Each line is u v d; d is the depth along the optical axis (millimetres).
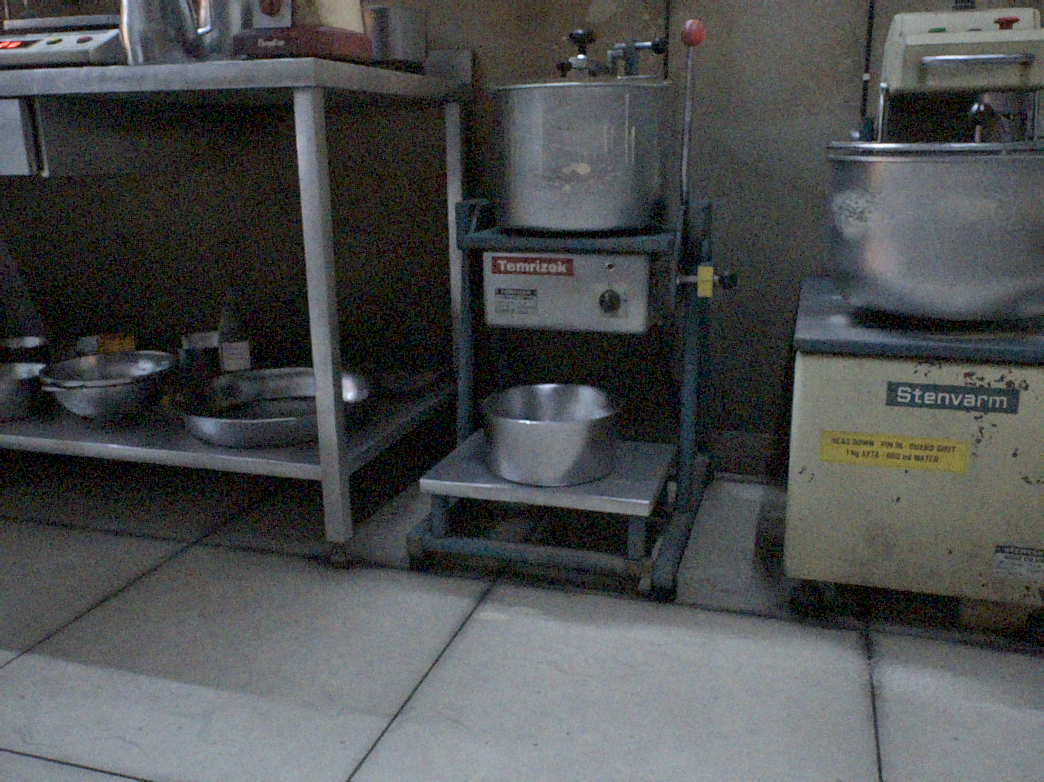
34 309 2550
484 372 2205
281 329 2338
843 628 1419
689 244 1615
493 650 1369
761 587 1552
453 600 1520
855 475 1353
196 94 1604
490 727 1189
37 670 1330
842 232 1353
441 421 2269
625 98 1519
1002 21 1307
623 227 1576
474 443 1737
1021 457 1280
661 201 1621
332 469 1588
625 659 1341
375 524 1827
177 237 2358
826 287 1755
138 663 1345
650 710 1220
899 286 1284
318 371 1548
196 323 2407
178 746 1158
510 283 1639
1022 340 1279
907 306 1298
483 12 1993
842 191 1346
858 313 1491
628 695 1254
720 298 2000
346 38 1523
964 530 1327
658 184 1604
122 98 1708
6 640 1412
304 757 1135
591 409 1680
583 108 1511
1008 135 1348
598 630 1421
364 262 2224
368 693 1265
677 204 1976
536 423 1468
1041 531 1297
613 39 1930
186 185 2313
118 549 1727
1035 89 1279
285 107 2182
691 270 1640
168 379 1866
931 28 1341
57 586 1584
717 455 2087
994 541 1319
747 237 1951
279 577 1608
